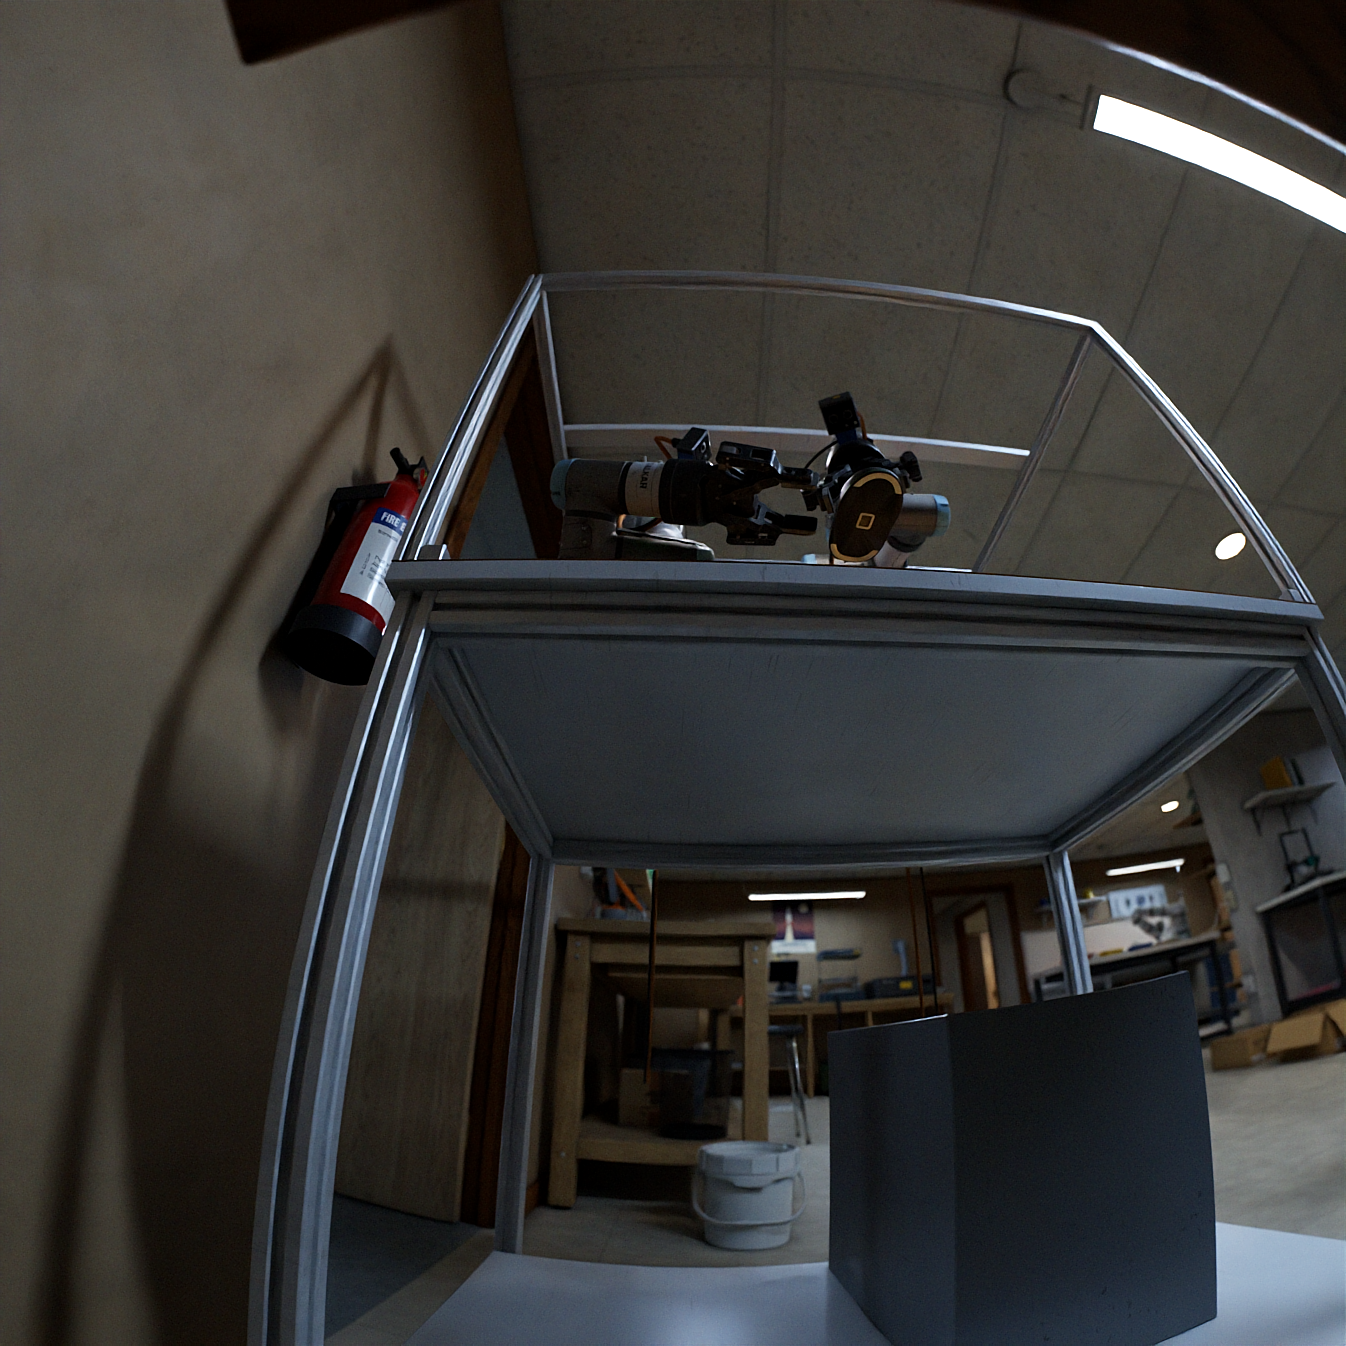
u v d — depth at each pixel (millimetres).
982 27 890
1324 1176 553
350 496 659
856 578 416
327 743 663
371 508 655
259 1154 430
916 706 538
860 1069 544
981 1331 237
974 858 840
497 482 2205
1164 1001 361
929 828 809
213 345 433
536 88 1123
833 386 1820
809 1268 515
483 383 580
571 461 698
